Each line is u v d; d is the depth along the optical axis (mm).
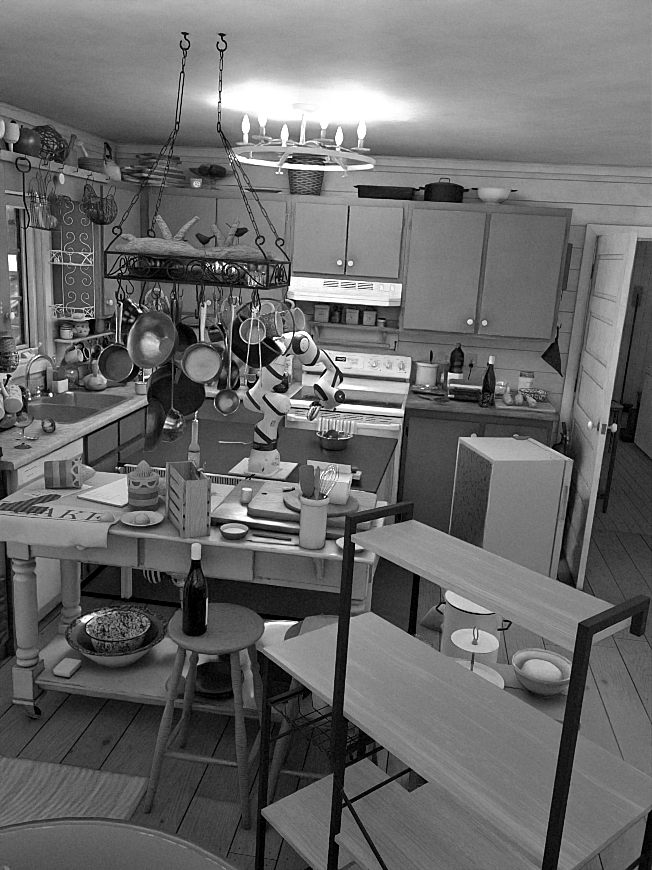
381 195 4841
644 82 2661
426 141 4304
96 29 2415
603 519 5710
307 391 5097
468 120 3576
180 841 1210
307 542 2450
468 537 4180
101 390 4711
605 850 2483
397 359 5209
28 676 2871
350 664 1908
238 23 2245
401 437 4773
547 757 1600
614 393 8997
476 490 4078
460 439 4294
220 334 2601
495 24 2105
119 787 2616
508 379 5267
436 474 4783
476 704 1772
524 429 4635
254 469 3657
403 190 4810
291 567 2615
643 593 4453
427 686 1832
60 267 4577
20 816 2464
